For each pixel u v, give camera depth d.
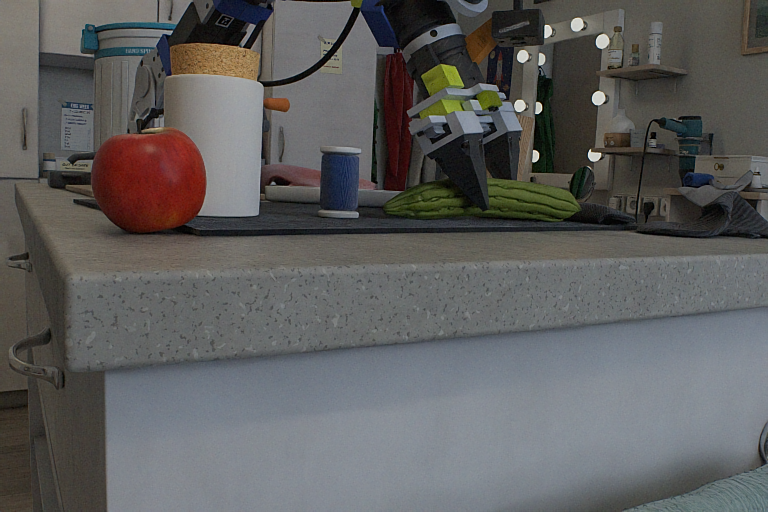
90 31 1.133
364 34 3.094
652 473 0.457
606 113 2.951
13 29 2.400
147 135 0.385
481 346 0.368
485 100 0.590
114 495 0.280
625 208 2.869
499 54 3.627
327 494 0.331
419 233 0.493
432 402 0.356
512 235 0.515
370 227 0.478
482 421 0.375
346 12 3.037
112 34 1.114
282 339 0.287
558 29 3.192
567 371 0.403
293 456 0.319
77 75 2.990
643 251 0.433
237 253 0.324
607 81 2.941
